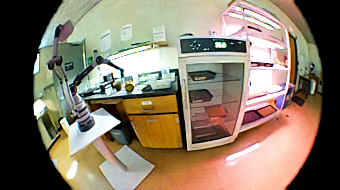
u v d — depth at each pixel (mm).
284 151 380
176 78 1101
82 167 400
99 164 640
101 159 742
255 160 589
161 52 1220
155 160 915
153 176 684
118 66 765
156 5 964
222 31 1092
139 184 550
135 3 920
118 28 1062
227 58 651
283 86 1068
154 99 769
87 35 1016
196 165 807
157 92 707
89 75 1312
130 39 1142
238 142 969
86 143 299
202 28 1095
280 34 899
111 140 1162
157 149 1096
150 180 627
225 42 604
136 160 877
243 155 743
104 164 671
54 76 398
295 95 1286
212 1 914
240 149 848
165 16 1038
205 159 866
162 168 801
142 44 1063
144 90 730
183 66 682
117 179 524
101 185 326
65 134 810
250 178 402
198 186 537
